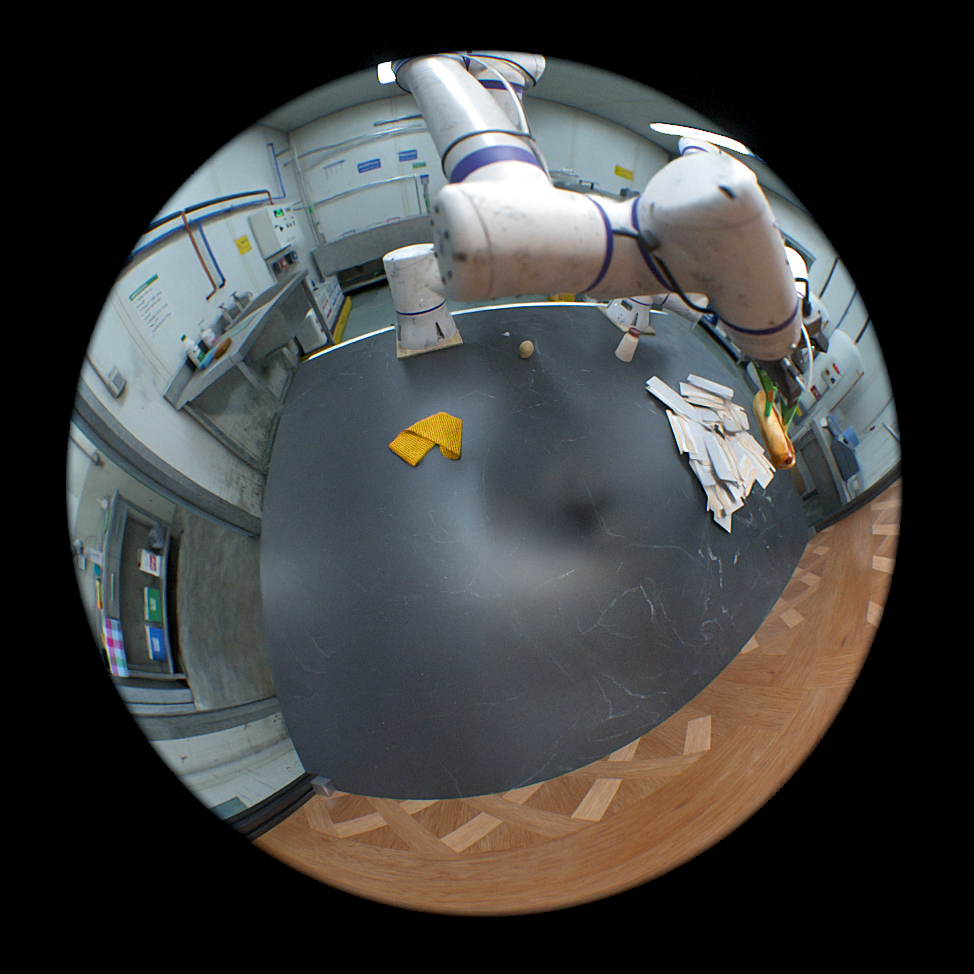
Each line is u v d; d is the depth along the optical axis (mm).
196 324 489
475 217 92
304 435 555
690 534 424
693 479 481
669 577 390
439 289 532
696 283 100
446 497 474
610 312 768
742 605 334
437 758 260
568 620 372
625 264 130
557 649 352
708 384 568
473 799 208
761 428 229
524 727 290
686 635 333
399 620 376
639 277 139
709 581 374
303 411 596
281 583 391
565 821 116
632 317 714
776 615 266
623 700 296
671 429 546
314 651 338
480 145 70
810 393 852
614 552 420
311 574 405
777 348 82
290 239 1010
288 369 1536
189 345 445
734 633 309
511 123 57
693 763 111
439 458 511
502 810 170
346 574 408
